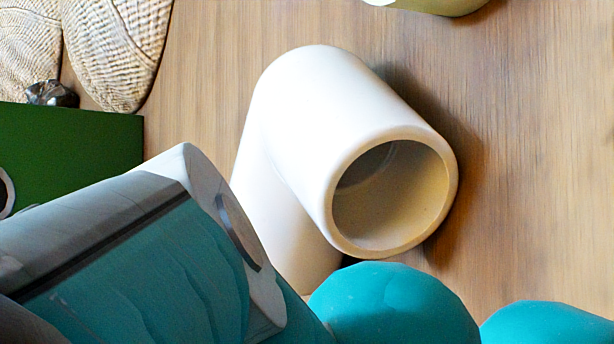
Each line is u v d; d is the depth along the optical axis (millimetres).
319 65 266
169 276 67
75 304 52
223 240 85
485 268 241
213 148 392
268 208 275
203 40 410
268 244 278
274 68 273
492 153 242
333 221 243
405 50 278
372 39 294
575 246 215
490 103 244
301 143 250
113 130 460
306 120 252
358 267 126
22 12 618
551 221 222
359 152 237
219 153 387
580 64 218
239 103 374
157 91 454
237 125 374
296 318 103
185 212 82
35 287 51
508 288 233
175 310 63
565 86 222
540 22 230
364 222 262
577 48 219
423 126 242
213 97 396
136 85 460
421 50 272
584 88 217
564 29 223
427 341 118
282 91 265
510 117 237
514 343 143
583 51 218
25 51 610
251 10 370
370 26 296
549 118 225
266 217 276
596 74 214
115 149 459
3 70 626
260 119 271
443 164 248
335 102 251
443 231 257
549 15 228
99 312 54
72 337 51
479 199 245
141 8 447
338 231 245
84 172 452
